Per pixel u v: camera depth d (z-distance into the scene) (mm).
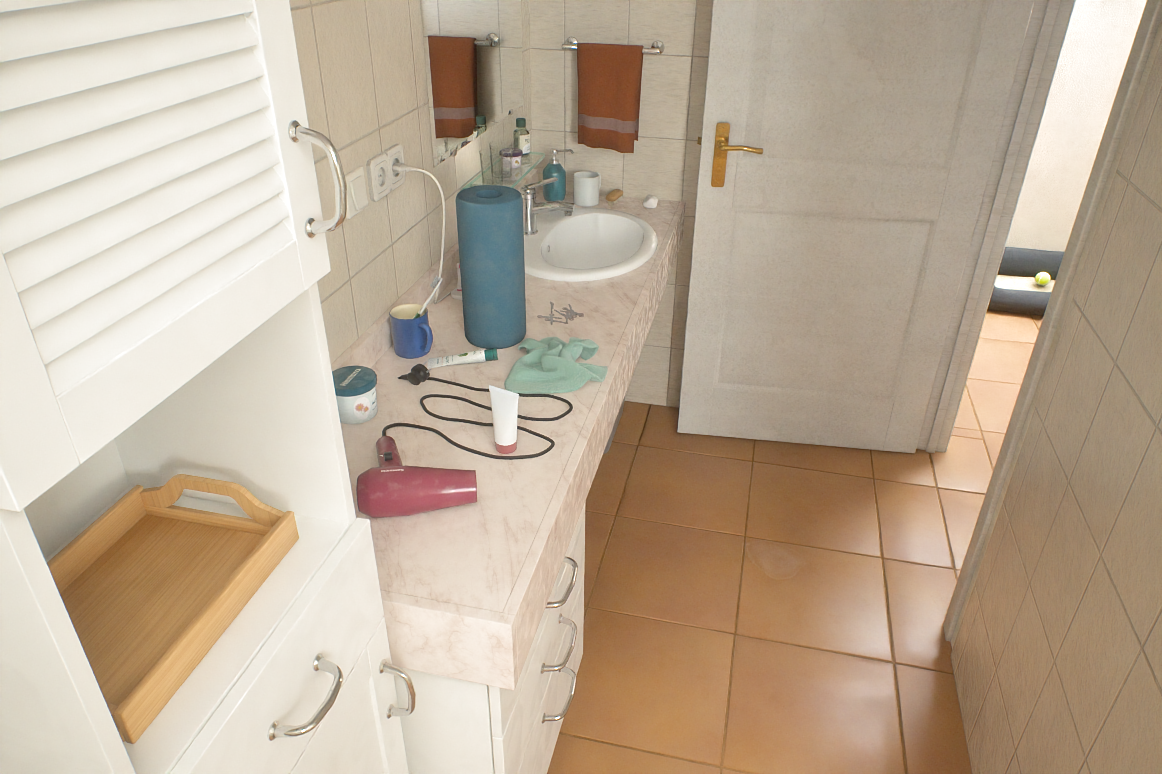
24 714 671
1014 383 3331
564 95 2661
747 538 2506
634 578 2354
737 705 1988
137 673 841
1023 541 1706
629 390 3156
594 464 1638
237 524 1025
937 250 2517
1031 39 2232
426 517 1336
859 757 1870
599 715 1959
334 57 1496
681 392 2899
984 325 3781
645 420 3071
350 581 1034
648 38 2517
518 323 1826
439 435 1540
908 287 2596
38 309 539
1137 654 1190
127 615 908
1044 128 3910
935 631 2195
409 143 1845
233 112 703
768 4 2253
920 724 1946
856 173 2438
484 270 1733
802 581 2351
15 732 690
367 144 1657
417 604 1172
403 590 1196
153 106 613
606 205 2697
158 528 1033
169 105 629
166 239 647
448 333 1898
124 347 615
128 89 596
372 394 1563
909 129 2358
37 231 529
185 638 831
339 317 1635
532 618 1265
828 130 2391
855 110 2353
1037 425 1712
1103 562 1334
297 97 788
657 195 2753
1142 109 1408
